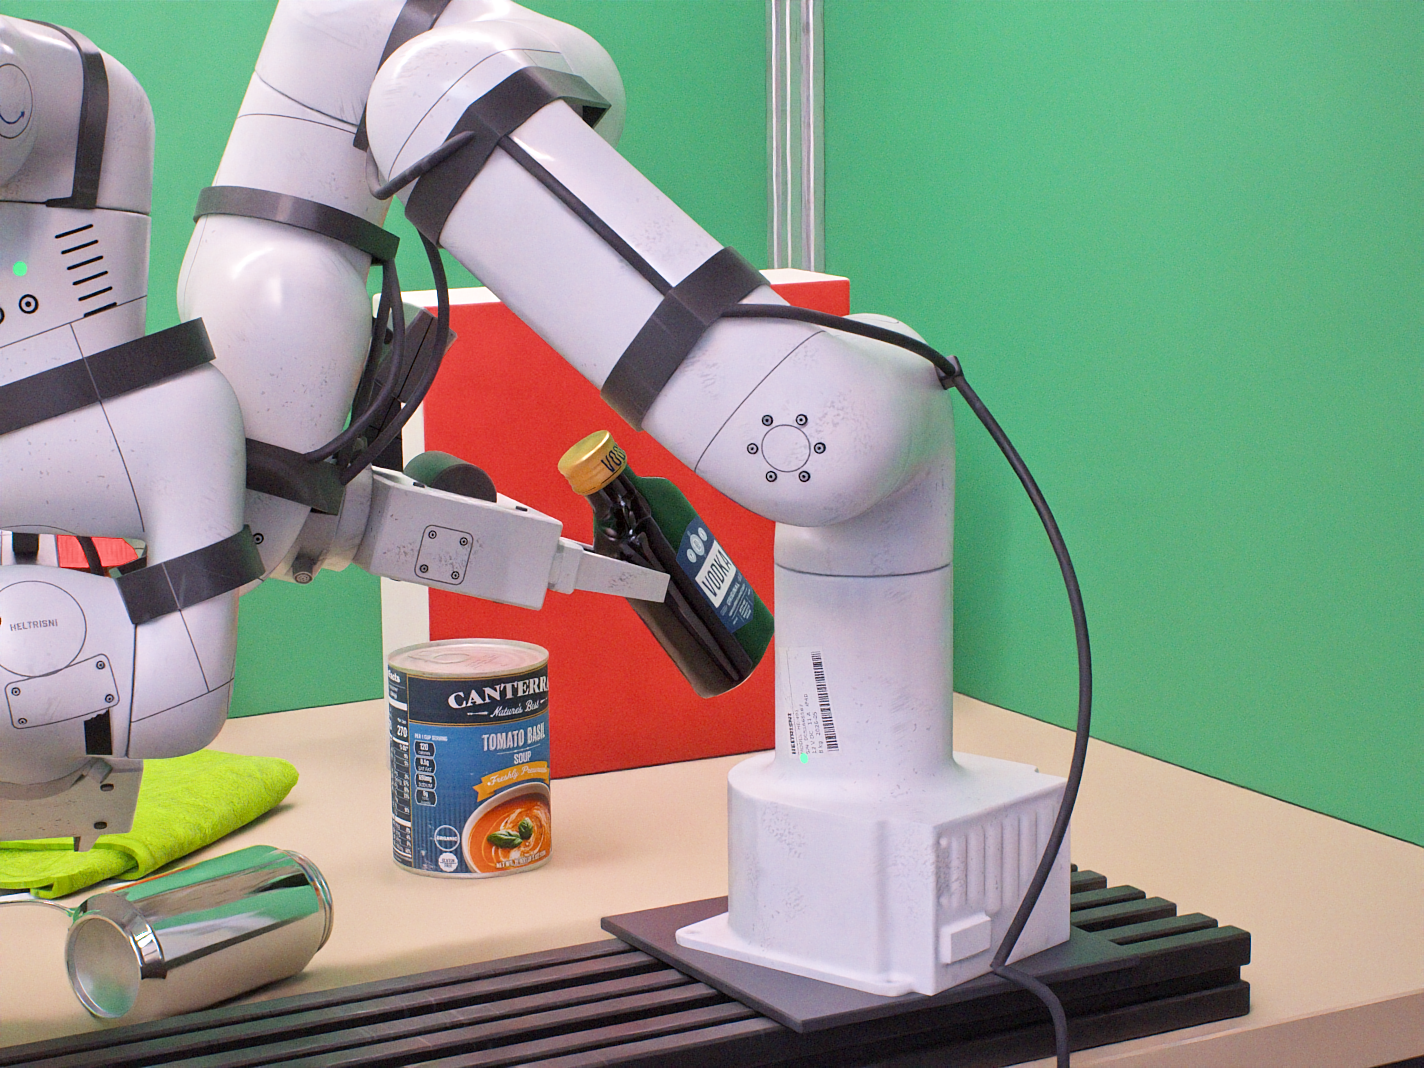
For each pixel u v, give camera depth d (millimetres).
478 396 1905
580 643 1961
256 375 1448
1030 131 2054
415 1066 1344
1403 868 1762
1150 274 1963
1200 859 1783
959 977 1422
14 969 1611
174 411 1358
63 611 1354
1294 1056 1523
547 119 1340
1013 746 2039
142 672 1360
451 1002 1433
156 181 2055
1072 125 2016
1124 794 1921
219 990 1527
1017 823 1441
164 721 1368
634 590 1604
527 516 1558
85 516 1364
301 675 2155
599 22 2195
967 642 2171
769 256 2284
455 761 1749
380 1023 1398
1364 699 1833
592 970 1469
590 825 1865
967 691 2177
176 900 1512
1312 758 1877
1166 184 1941
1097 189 2000
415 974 1465
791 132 2248
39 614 1349
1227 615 1931
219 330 1449
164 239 2063
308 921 1564
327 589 2156
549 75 1364
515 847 1766
